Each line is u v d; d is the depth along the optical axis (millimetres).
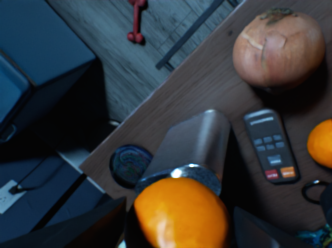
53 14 946
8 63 707
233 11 273
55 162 1179
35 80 737
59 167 1177
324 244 372
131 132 388
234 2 351
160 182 144
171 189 135
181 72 320
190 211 127
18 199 994
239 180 371
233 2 351
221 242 127
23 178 965
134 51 985
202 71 312
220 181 232
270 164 326
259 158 329
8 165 1041
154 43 947
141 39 928
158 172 251
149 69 1001
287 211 372
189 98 333
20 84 694
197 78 317
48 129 1236
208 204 132
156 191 137
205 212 128
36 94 783
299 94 292
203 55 302
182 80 324
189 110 341
